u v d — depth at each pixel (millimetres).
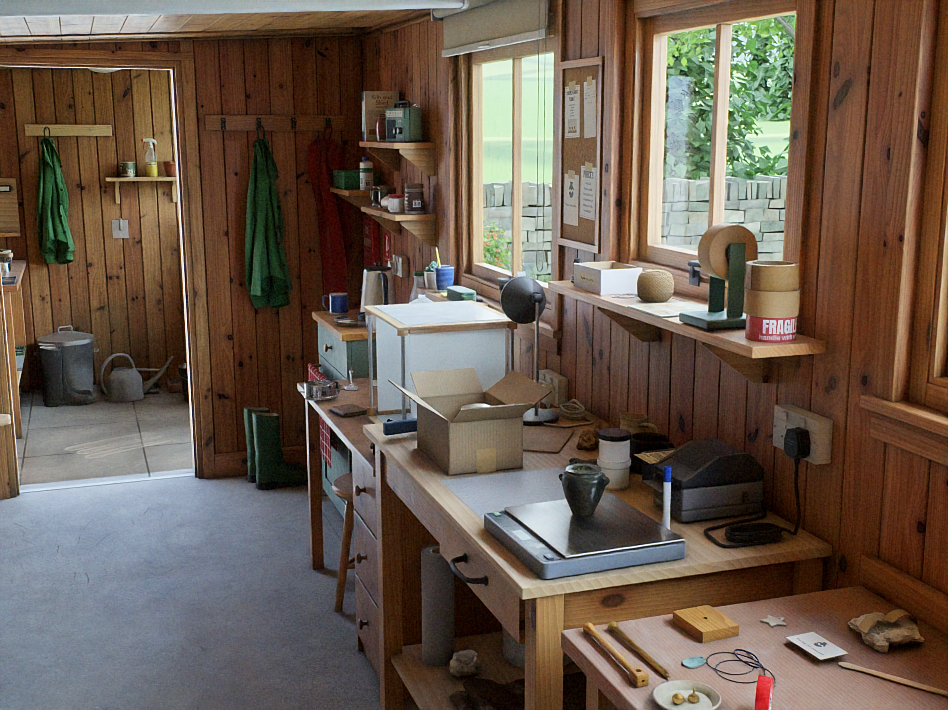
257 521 5028
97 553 4664
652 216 2967
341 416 3864
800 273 2253
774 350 2118
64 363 7311
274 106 5429
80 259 7549
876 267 2051
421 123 4505
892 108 1986
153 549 4703
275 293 5499
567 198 3289
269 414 5482
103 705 3443
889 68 1987
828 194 2167
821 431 2195
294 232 5571
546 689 2082
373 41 5300
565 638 1920
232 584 4338
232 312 5546
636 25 2900
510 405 2593
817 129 2187
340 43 5475
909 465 2005
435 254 4601
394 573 3170
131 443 6285
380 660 3251
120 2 2977
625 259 3035
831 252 2170
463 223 4317
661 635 1921
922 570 1998
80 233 7519
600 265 2922
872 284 2065
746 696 1717
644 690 1735
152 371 7835
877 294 2054
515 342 3805
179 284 7786
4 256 7034
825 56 2150
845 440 2173
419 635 3438
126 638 3889
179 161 5360
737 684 1754
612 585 2075
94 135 7417
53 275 7513
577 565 2063
